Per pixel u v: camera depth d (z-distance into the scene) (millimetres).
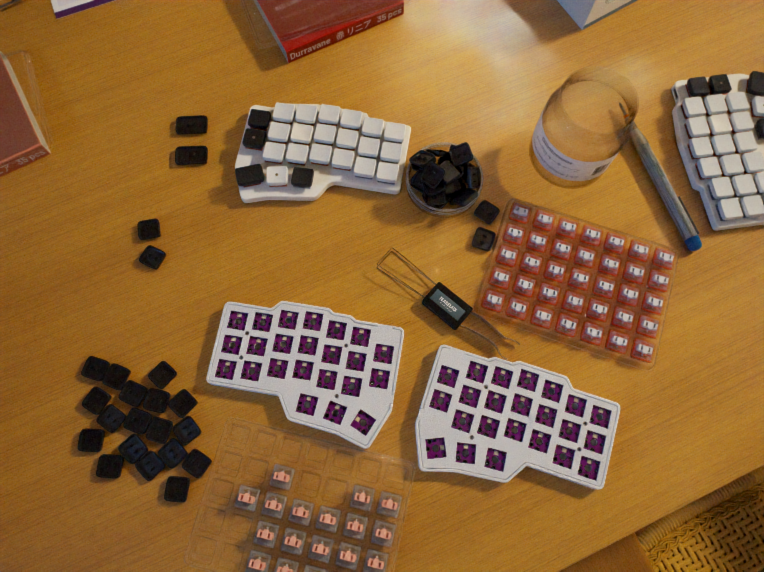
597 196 524
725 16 579
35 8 578
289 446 461
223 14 577
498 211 515
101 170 529
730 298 498
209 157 533
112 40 568
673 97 553
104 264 503
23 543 441
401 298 496
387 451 461
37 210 517
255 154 524
